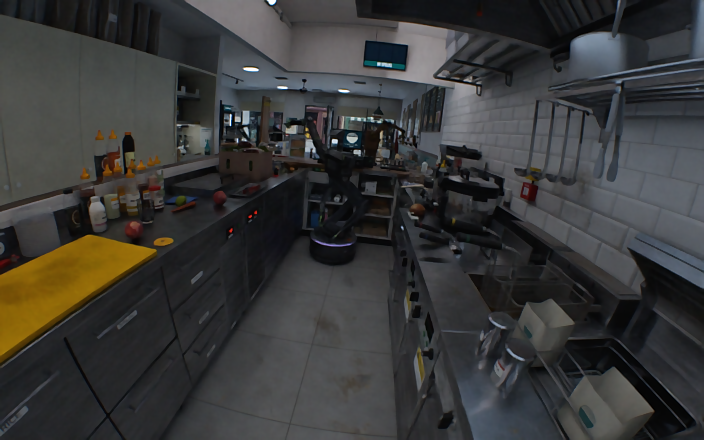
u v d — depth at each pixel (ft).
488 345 1.793
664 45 1.687
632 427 0.821
